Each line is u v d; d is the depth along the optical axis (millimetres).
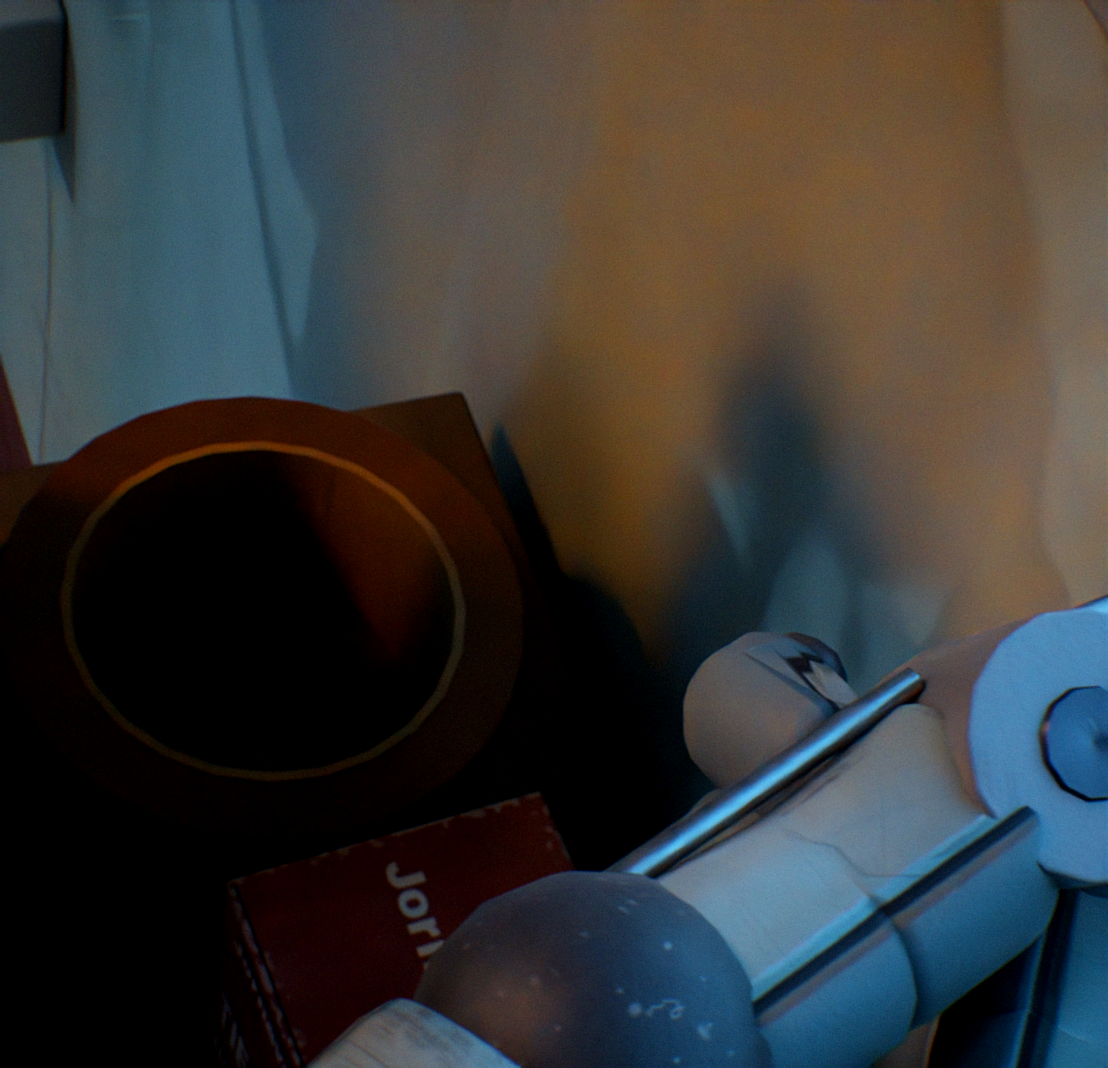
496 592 522
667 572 539
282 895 446
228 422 535
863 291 433
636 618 561
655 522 540
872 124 419
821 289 447
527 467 610
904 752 155
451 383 653
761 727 203
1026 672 155
